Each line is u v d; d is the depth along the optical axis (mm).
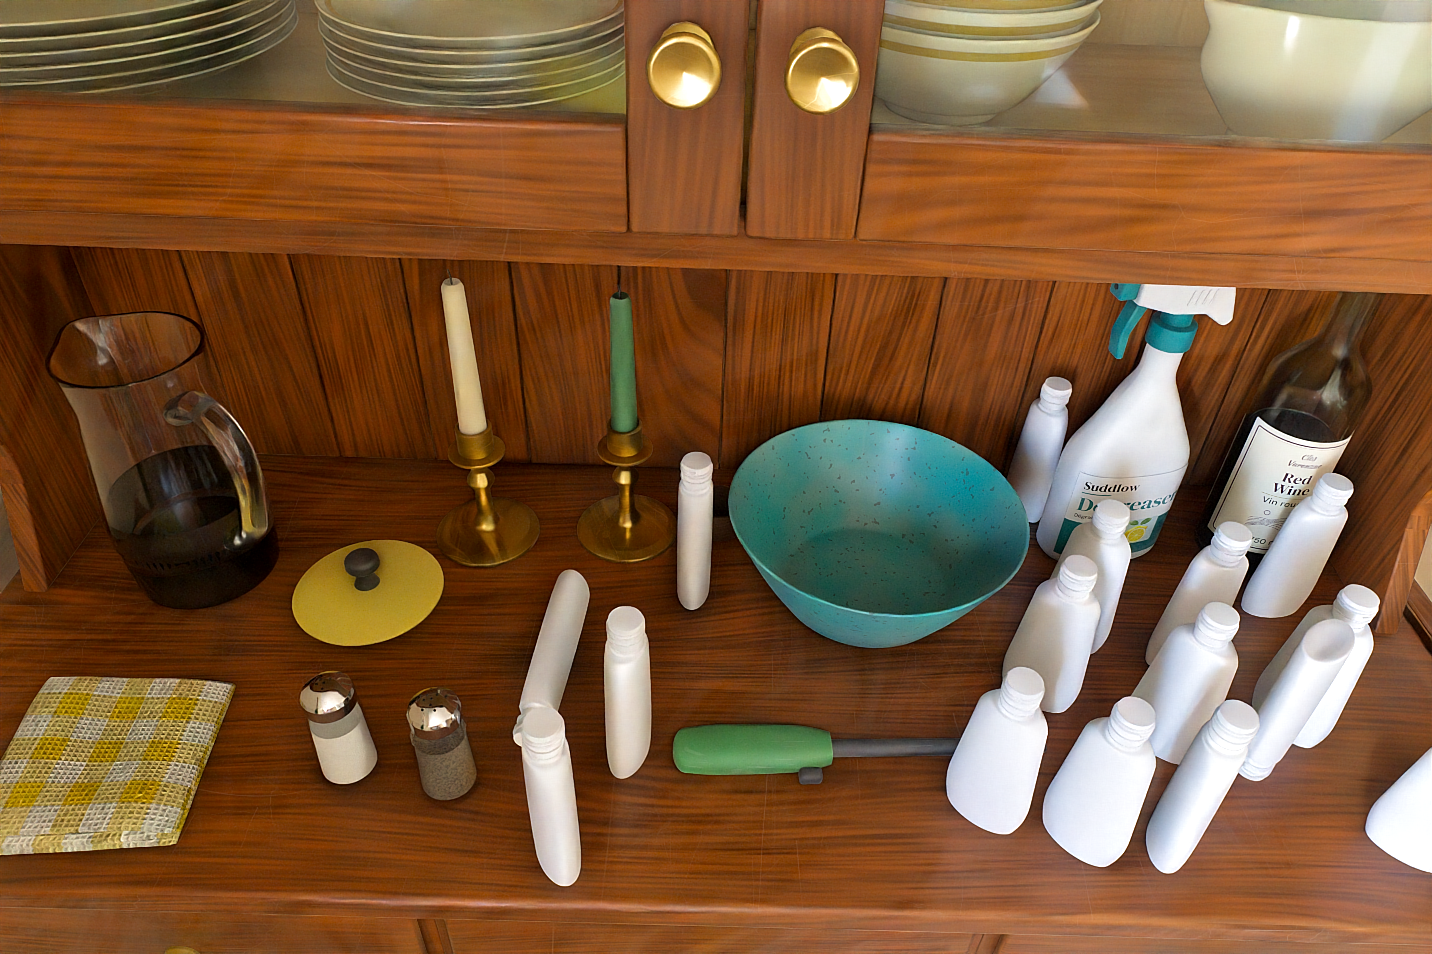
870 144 448
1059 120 590
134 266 829
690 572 787
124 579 823
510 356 881
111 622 787
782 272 827
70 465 834
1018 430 926
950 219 470
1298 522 773
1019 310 847
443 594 822
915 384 895
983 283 831
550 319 857
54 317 807
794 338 867
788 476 854
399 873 636
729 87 433
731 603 825
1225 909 636
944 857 657
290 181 461
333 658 767
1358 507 850
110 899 622
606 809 676
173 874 630
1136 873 653
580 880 636
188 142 450
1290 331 857
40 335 791
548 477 942
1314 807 695
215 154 454
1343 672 683
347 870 636
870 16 414
